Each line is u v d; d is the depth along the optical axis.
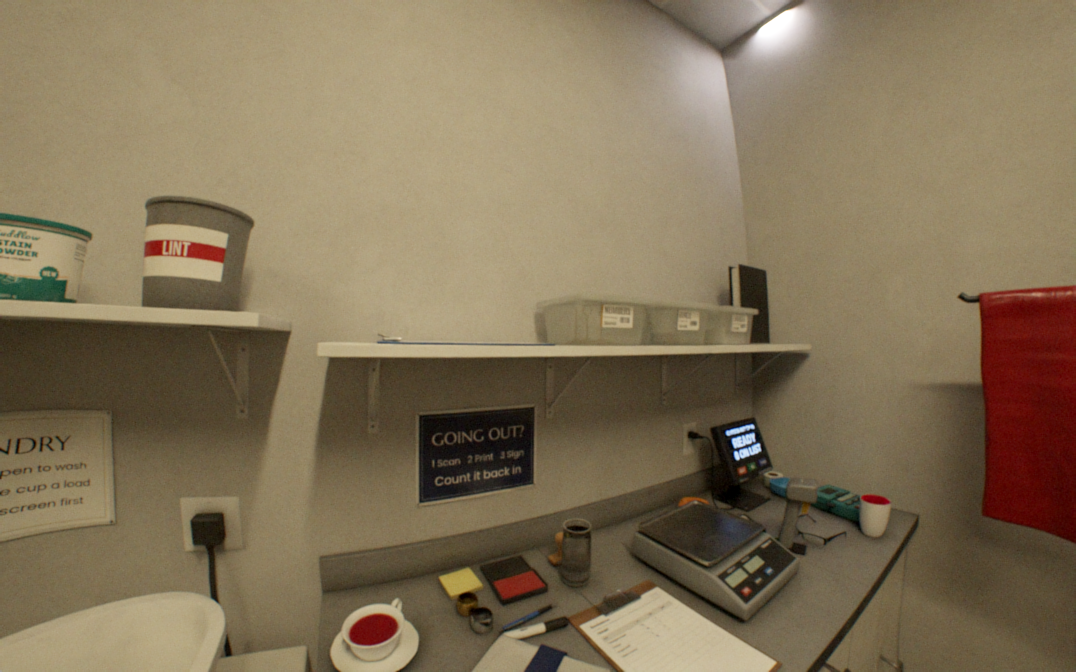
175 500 0.537
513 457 0.868
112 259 0.516
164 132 0.564
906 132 0.878
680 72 1.334
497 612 0.618
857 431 1.008
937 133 0.800
